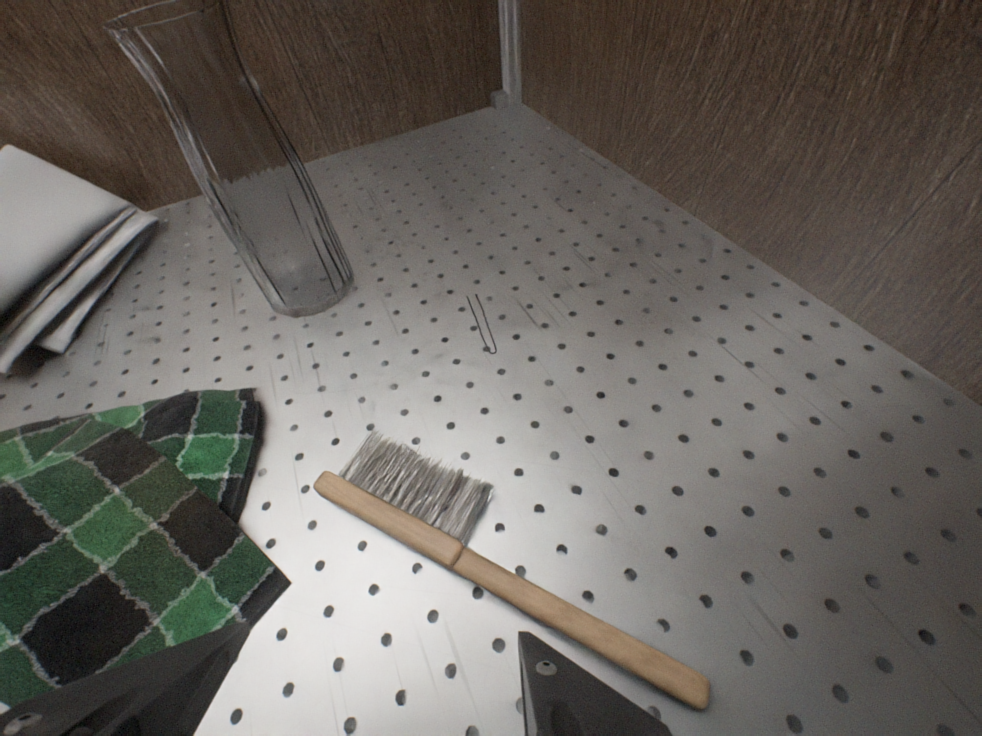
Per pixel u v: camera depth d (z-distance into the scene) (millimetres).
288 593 233
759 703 183
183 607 228
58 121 445
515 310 349
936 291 252
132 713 102
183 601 229
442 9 509
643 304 336
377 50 511
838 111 262
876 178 258
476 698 196
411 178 506
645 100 398
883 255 270
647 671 182
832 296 309
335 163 555
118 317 405
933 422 251
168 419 288
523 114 581
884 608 199
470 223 434
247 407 298
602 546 230
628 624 206
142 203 524
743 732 178
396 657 209
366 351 339
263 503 268
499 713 191
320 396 316
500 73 584
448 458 273
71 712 102
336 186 519
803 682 186
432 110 583
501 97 589
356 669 208
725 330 311
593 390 292
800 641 195
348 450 285
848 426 255
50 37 403
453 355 326
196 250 463
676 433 265
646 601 211
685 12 329
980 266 230
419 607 222
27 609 209
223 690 209
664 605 209
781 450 251
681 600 210
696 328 315
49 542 222
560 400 290
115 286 438
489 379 308
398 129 582
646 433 267
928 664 185
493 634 210
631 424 273
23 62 407
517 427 281
